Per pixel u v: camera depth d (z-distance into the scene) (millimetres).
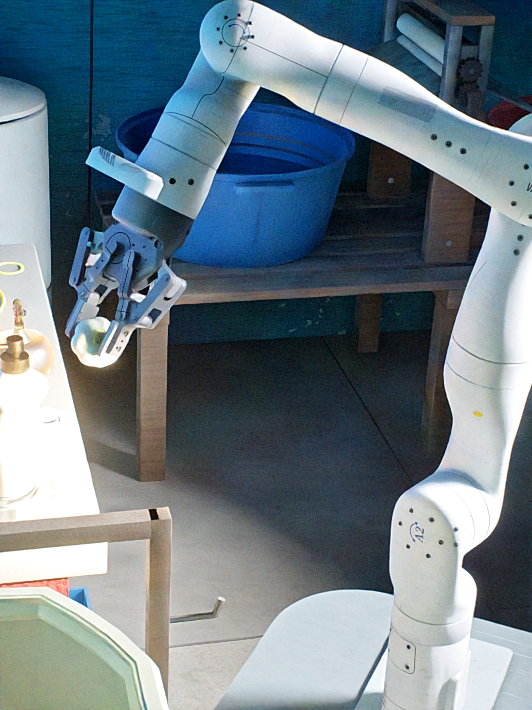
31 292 2020
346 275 2640
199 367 3148
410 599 1562
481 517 1523
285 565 2478
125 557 2476
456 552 1504
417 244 2799
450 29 2513
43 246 2706
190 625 2312
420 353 3266
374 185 3012
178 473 2738
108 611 2335
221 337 3265
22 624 1222
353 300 3304
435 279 2644
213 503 2648
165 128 1316
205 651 2254
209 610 2351
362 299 3189
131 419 2921
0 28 2829
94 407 2959
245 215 2565
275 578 2442
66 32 2864
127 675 1139
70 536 1241
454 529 1494
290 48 1292
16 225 2610
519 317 1393
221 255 2620
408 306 3347
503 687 1749
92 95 2877
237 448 2835
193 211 1331
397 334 3353
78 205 3037
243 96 1355
